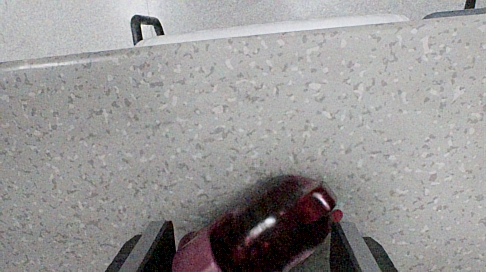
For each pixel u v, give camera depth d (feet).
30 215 0.457
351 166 0.400
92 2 3.215
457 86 0.360
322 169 0.404
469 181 0.397
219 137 0.399
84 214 0.450
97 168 0.424
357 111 0.377
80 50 3.385
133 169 0.421
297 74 0.367
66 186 0.437
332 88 0.370
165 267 0.333
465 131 0.376
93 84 0.386
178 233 0.450
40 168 0.430
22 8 3.276
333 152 0.396
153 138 0.405
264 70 0.368
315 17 3.134
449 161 0.390
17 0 3.252
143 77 0.379
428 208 0.413
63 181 0.434
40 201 0.448
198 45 0.365
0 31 3.370
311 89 0.372
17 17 3.310
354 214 0.423
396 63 0.356
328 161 0.400
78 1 3.220
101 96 0.390
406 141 0.385
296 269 0.459
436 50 0.349
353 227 0.327
